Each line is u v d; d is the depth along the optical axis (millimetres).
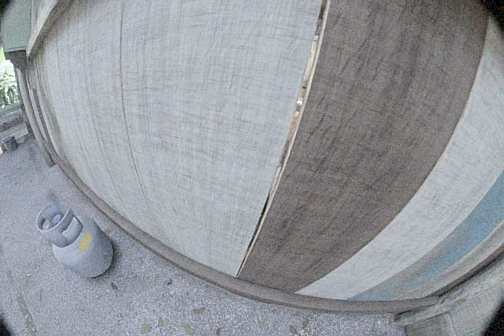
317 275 344
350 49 112
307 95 154
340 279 333
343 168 182
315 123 167
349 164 177
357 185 187
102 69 205
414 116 116
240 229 309
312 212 235
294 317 602
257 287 466
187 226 377
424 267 223
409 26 69
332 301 418
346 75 128
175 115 214
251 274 439
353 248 254
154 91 202
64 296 317
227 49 148
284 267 356
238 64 155
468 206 112
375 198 187
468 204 111
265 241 311
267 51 140
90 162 440
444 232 158
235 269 446
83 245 431
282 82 153
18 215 424
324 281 357
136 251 760
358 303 395
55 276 363
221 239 356
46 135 767
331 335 488
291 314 618
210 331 497
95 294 435
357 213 210
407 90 106
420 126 117
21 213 456
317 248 280
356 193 194
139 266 688
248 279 476
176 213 359
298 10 106
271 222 273
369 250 243
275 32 126
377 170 166
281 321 582
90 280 480
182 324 495
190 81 181
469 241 130
